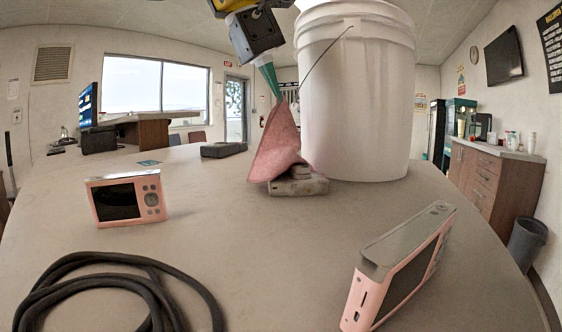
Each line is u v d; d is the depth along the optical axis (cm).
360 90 34.0
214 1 24.6
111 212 18.0
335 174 39.5
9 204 80.8
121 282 10.1
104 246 14.5
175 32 280.4
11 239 7.2
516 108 110.0
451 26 195.3
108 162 52.5
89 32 165.8
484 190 116.1
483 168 122.3
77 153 71.8
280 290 12.8
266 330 9.3
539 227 58.9
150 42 266.7
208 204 27.4
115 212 18.3
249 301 11.6
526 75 82.5
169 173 42.5
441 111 277.0
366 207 26.4
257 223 22.7
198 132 383.7
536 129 78.6
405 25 31.0
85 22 149.7
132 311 8.6
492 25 119.6
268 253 17.3
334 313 10.4
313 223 22.7
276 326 9.6
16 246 7.0
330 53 34.9
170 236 18.6
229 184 36.3
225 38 342.2
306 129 44.0
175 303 10.4
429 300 9.7
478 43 171.5
